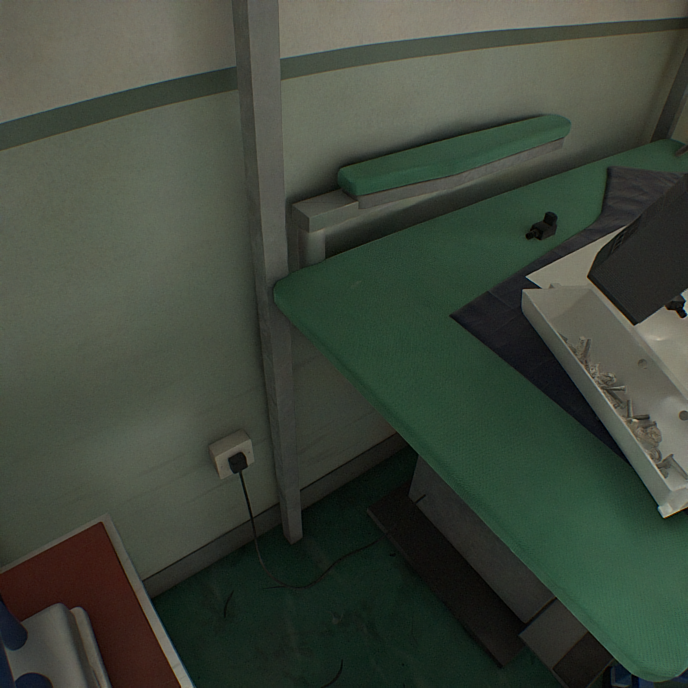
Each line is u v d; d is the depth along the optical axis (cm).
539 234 91.5
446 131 93.9
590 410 64.8
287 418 106.2
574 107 112.8
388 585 138.7
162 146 64.7
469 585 135.9
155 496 108.7
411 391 66.4
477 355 71.2
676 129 152.8
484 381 67.9
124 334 79.4
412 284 81.5
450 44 81.3
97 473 93.9
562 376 68.7
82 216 63.9
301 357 110.0
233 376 100.8
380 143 86.5
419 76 82.0
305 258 83.9
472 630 127.6
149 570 125.1
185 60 59.3
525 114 104.1
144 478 103.0
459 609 131.4
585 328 72.8
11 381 71.5
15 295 64.4
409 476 162.7
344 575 140.4
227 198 75.7
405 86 81.7
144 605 49.2
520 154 95.4
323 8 65.1
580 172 113.6
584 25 97.1
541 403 65.6
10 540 89.9
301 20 64.5
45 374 74.5
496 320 76.1
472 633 128.2
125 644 46.0
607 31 102.5
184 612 131.4
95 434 87.9
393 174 80.1
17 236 60.0
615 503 55.7
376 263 85.0
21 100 51.2
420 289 80.7
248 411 110.3
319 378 118.6
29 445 80.3
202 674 120.9
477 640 127.5
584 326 73.1
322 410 127.6
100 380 81.8
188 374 93.2
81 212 63.5
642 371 64.8
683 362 71.4
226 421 107.9
